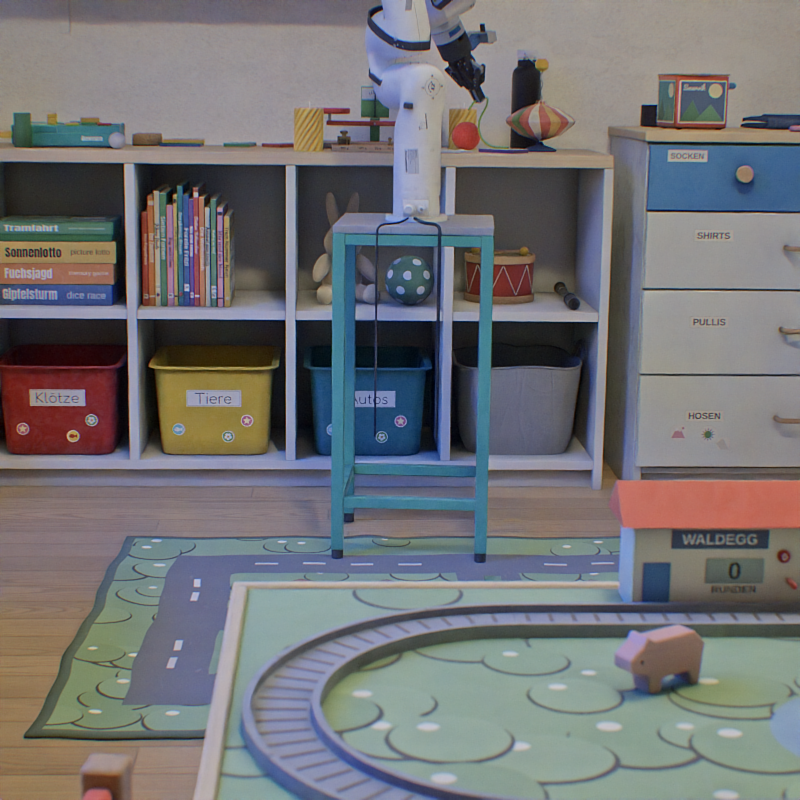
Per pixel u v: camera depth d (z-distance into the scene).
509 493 3.798
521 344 4.150
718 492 1.468
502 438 3.849
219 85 4.005
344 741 1.174
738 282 3.666
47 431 3.795
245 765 1.130
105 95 3.997
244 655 1.347
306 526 3.492
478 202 4.072
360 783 1.092
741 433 3.737
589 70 4.040
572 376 3.829
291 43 3.993
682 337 3.686
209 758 1.132
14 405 3.775
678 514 1.451
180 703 2.478
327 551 3.292
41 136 3.704
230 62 3.995
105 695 2.505
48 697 2.488
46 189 4.016
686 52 4.042
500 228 4.088
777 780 1.118
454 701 1.253
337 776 1.103
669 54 4.041
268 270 4.082
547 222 4.091
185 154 3.639
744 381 3.713
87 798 1.059
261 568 3.172
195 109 4.014
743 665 1.340
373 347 4.094
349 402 3.460
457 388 3.928
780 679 1.309
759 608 1.459
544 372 3.806
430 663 1.334
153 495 3.736
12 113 3.995
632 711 1.238
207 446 3.822
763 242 3.651
